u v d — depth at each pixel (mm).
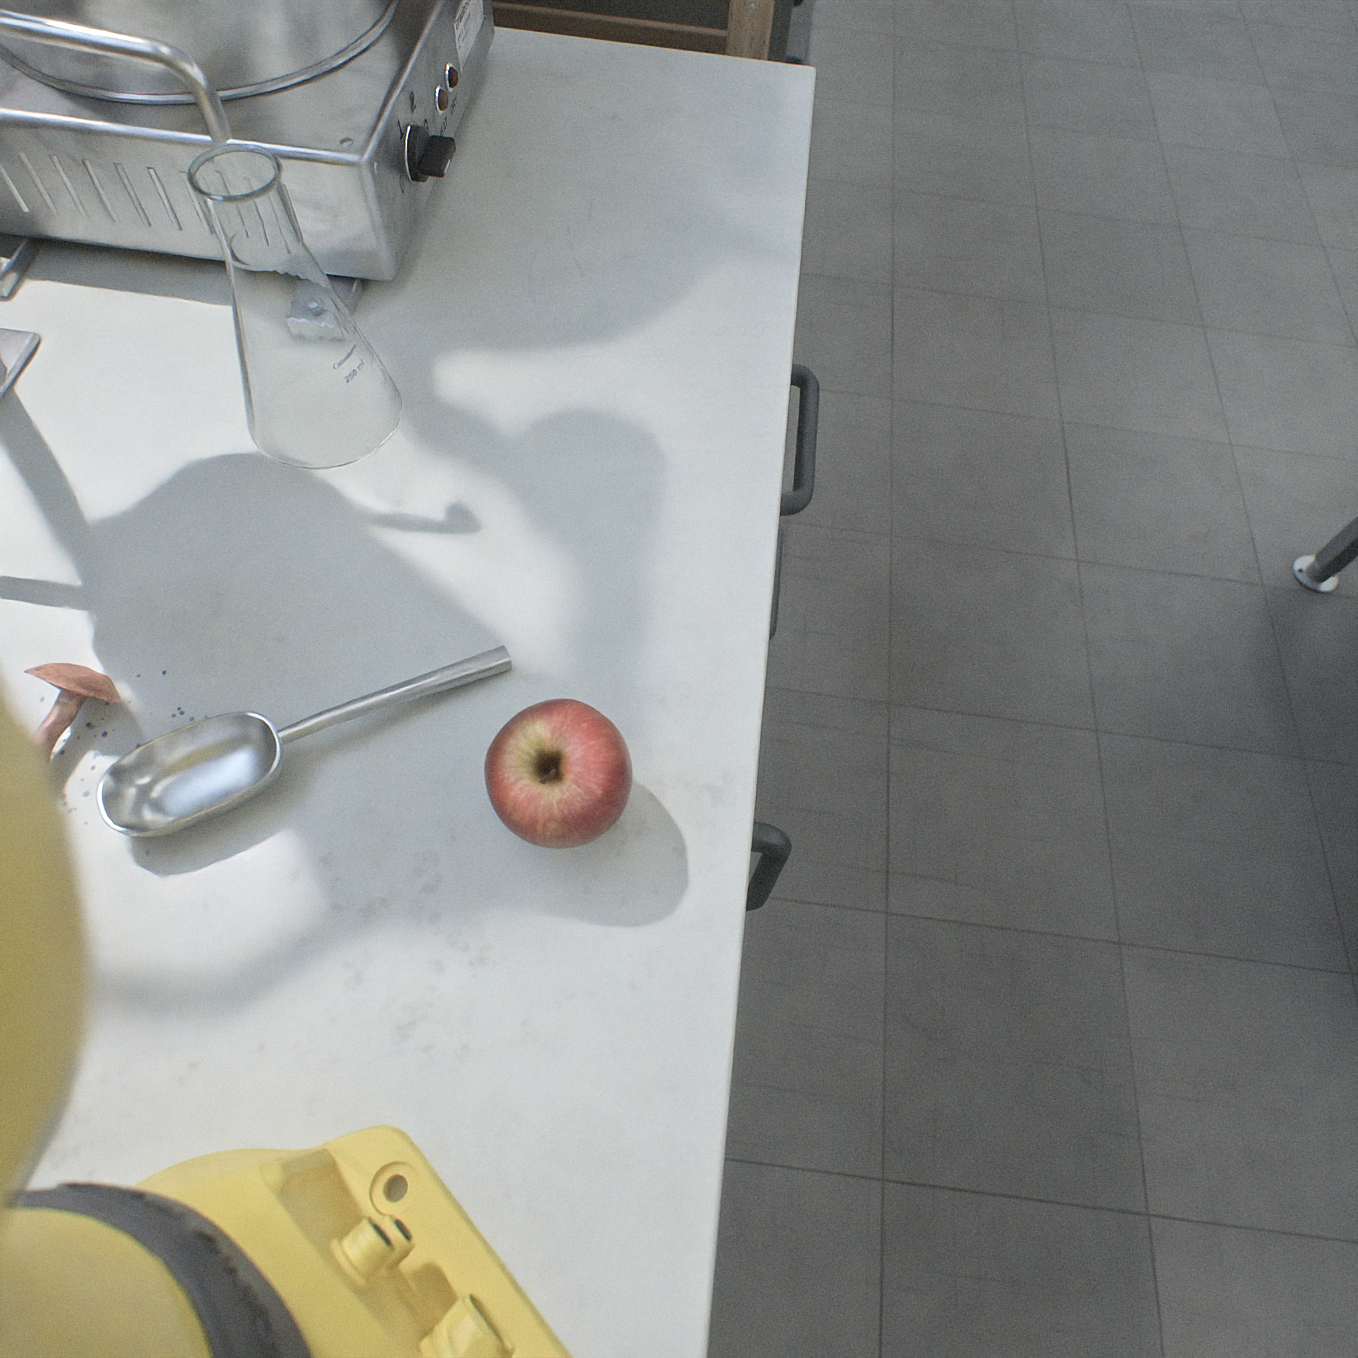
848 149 2191
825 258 1992
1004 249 2044
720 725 441
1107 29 2535
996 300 1959
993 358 1872
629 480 510
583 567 481
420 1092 358
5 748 70
